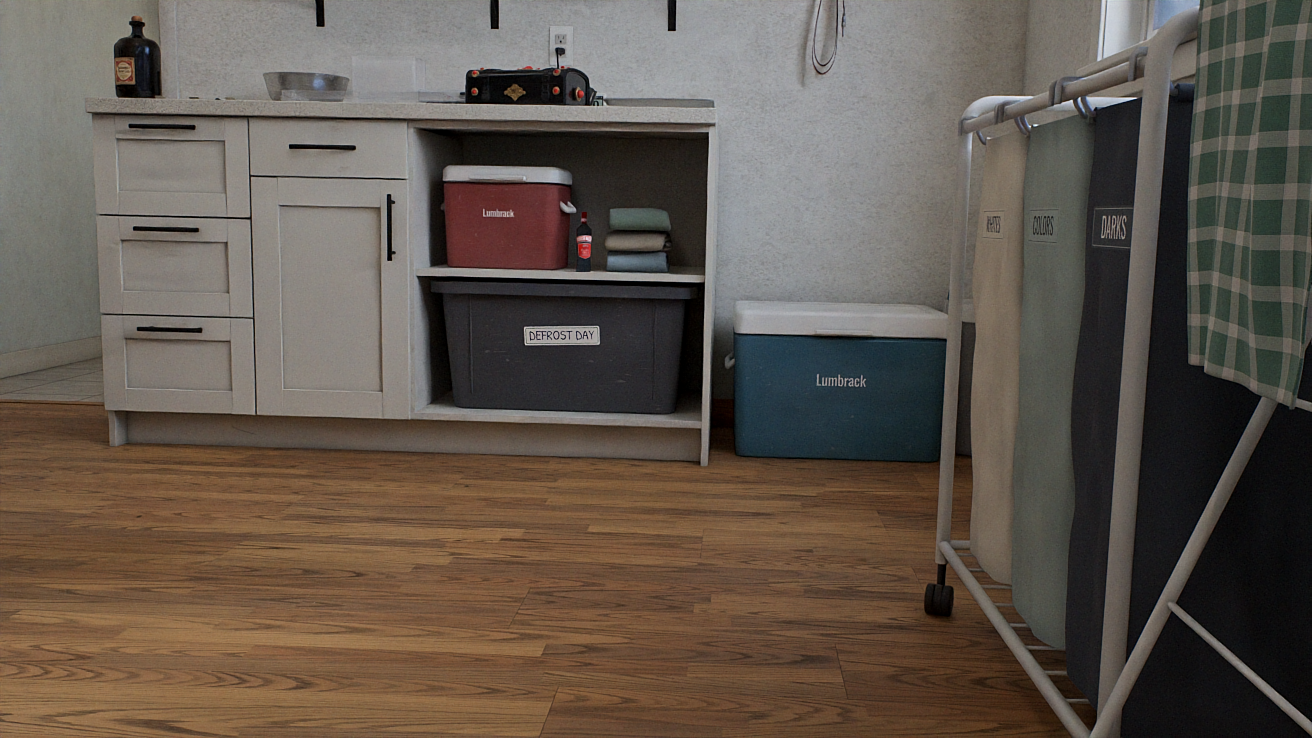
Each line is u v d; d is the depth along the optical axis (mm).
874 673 1650
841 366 3065
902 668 1670
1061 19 2984
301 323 3002
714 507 2573
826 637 1787
